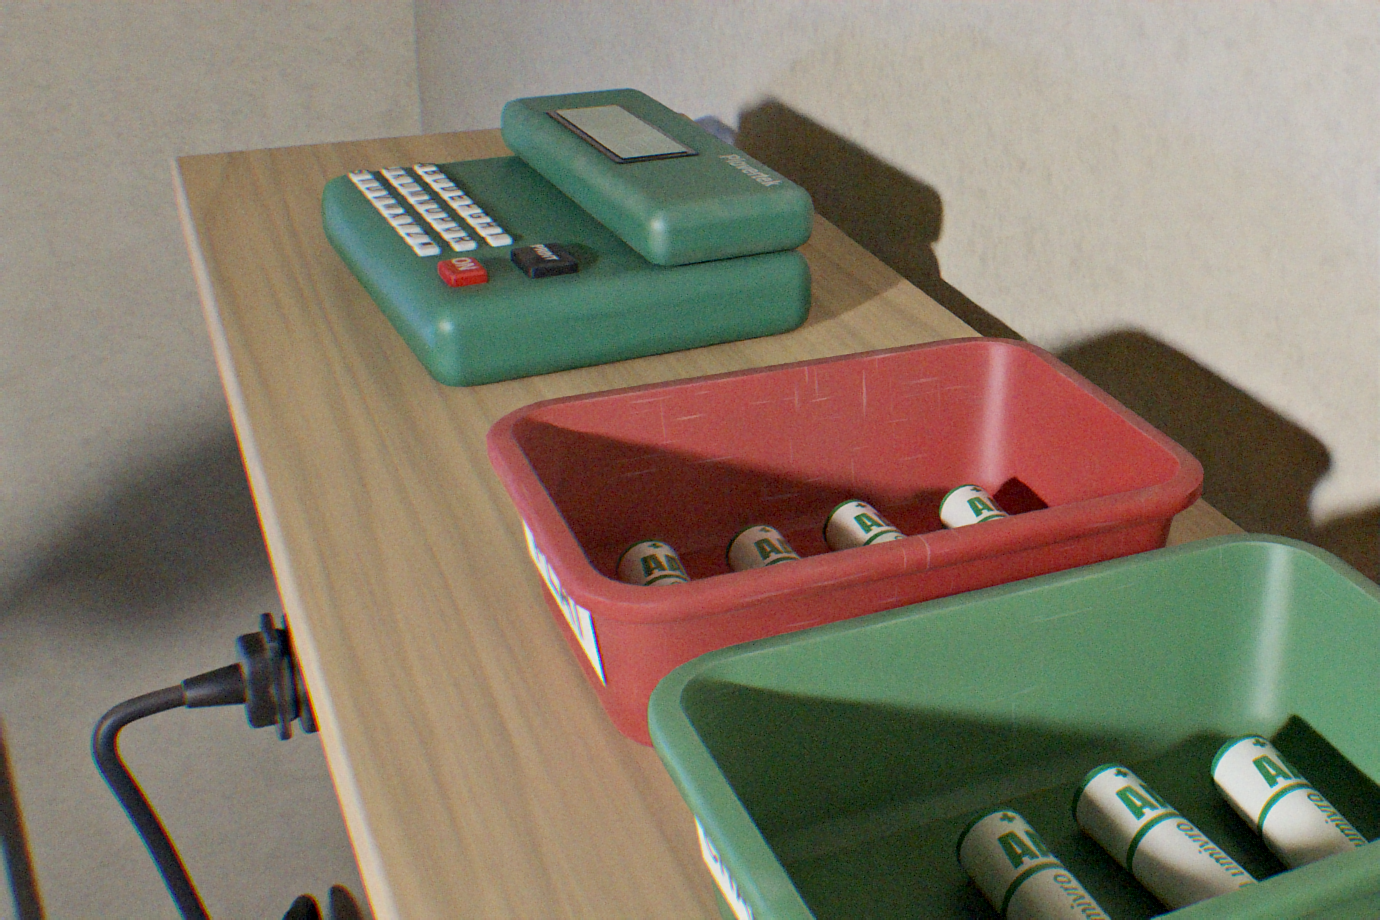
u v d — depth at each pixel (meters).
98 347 1.626
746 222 0.584
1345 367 0.485
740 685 0.333
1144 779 0.374
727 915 0.320
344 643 0.409
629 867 0.341
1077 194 0.601
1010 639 0.362
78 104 1.552
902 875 0.339
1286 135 0.494
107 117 1.569
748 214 0.584
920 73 0.696
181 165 0.761
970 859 0.331
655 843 0.349
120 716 0.485
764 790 0.339
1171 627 0.383
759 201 0.587
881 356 0.478
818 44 0.785
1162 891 0.328
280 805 1.863
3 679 1.670
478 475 0.497
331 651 0.406
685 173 0.604
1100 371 0.603
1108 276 0.590
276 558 0.463
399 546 0.455
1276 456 0.519
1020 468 0.491
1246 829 0.360
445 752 0.372
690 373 0.576
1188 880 0.324
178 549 1.724
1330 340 0.489
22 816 1.720
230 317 0.597
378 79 1.686
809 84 0.800
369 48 1.672
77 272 1.596
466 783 0.363
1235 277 0.525
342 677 0.396
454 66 1.533
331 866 1.916
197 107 1.607
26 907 1.749
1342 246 0.479
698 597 0.353
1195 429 0.555
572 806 0.358
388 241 0.592
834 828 0.348
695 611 0.353
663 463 0.451
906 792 0.356
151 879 1.812
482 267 0.557
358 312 0.609
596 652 0.371
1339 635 0.376
